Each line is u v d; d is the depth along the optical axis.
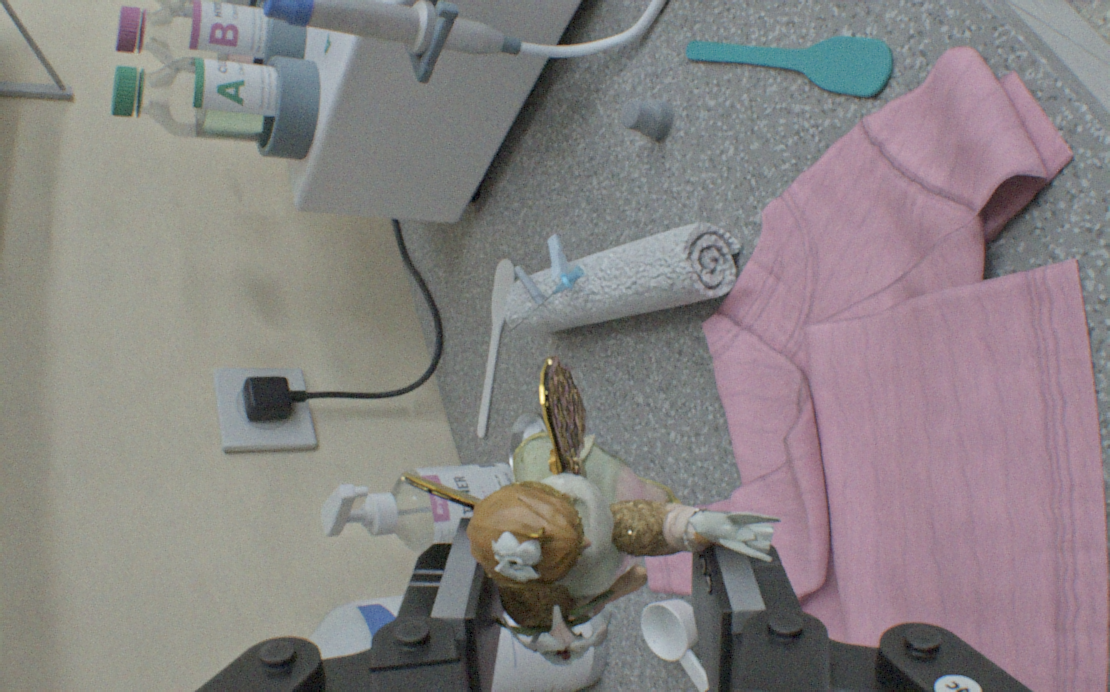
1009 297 0.334
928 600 0.359
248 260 0.837
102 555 0.597
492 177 0.737
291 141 0.629
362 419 0.785
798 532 0.425
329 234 0.909
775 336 0.456
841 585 0.396
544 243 0.662
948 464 0.351
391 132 0.643
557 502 0.122
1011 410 0.335
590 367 0.608
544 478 0.217
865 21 0.403
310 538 0.688
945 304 0.348
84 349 0.693
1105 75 0.695
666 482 0.535
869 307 0.400
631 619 0.563
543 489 0.127
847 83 0.411
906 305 0.374
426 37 0.521
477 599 0.128
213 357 0.751
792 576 0.425
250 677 0.107
